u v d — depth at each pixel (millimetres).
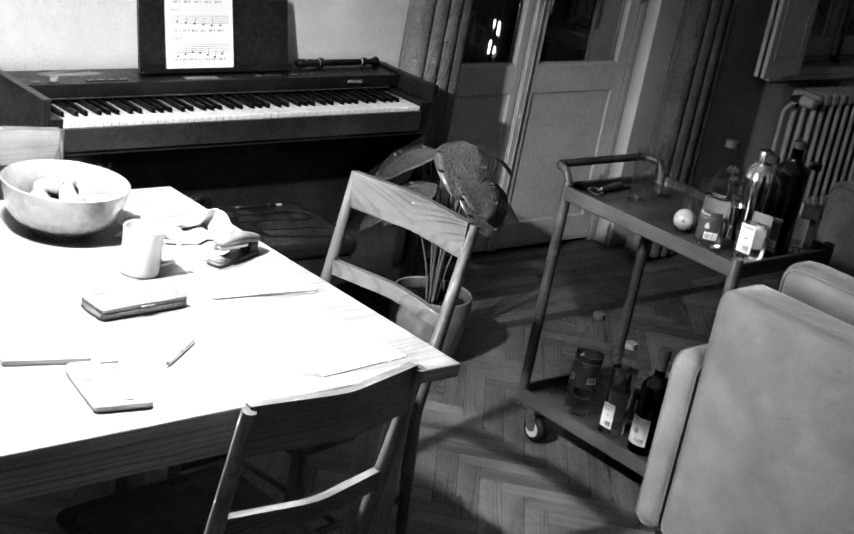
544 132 5670
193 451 2513
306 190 4826
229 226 3165
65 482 2361
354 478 2512
